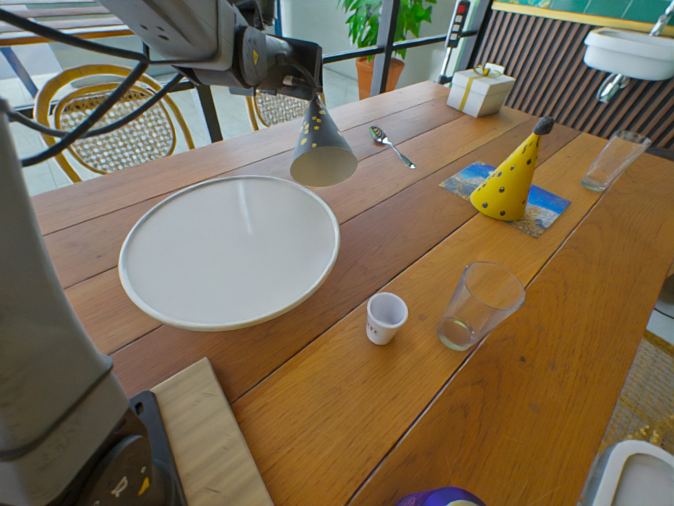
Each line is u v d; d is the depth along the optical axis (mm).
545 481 289
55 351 126
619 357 384
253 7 295
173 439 284
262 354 365
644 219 597
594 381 360
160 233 379
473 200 606
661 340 731
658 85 1668
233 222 400
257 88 360
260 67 298
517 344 390
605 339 401
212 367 351
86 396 144
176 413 299
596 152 801
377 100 1008
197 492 257
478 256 502
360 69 2614
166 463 263
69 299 408
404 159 717
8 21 149
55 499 139
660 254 526
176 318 295
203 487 260
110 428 165
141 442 186
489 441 310
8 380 111
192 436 286
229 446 282
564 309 433
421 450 302
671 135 1716
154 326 385
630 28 1646
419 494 226
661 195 663
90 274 440
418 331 397
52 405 129
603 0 1673
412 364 365
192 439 285
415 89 1107
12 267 106
